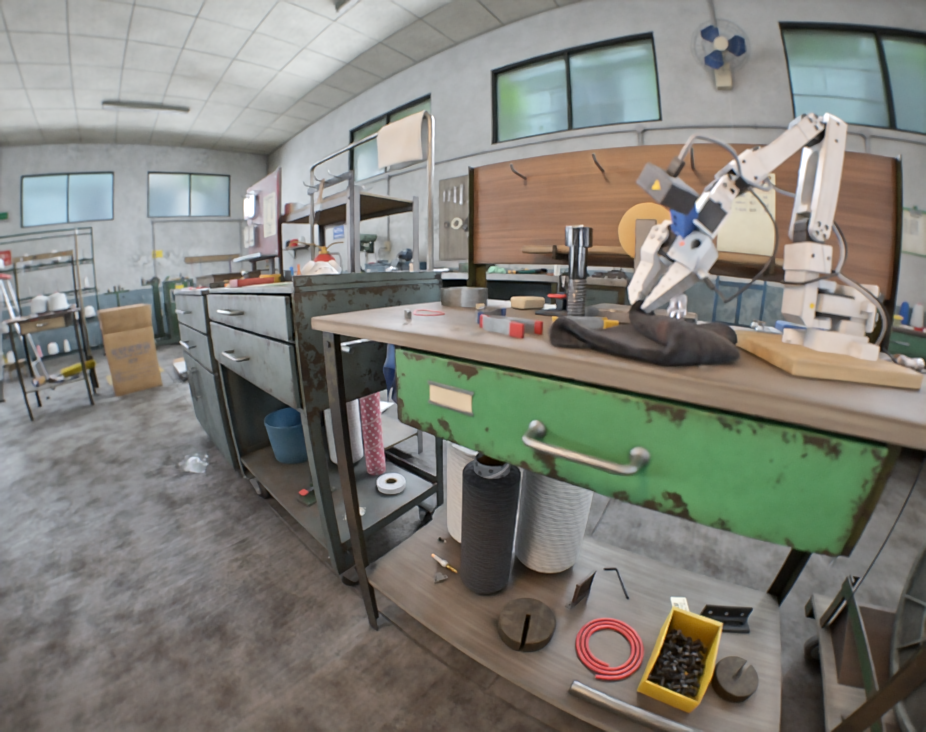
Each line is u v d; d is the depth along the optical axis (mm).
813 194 247
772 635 422
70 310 1863
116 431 1665
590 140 2452
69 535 807
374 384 820
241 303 793
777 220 432
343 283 706
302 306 639
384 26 2561
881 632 290
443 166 3420
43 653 387
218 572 858
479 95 2952
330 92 3841
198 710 444
